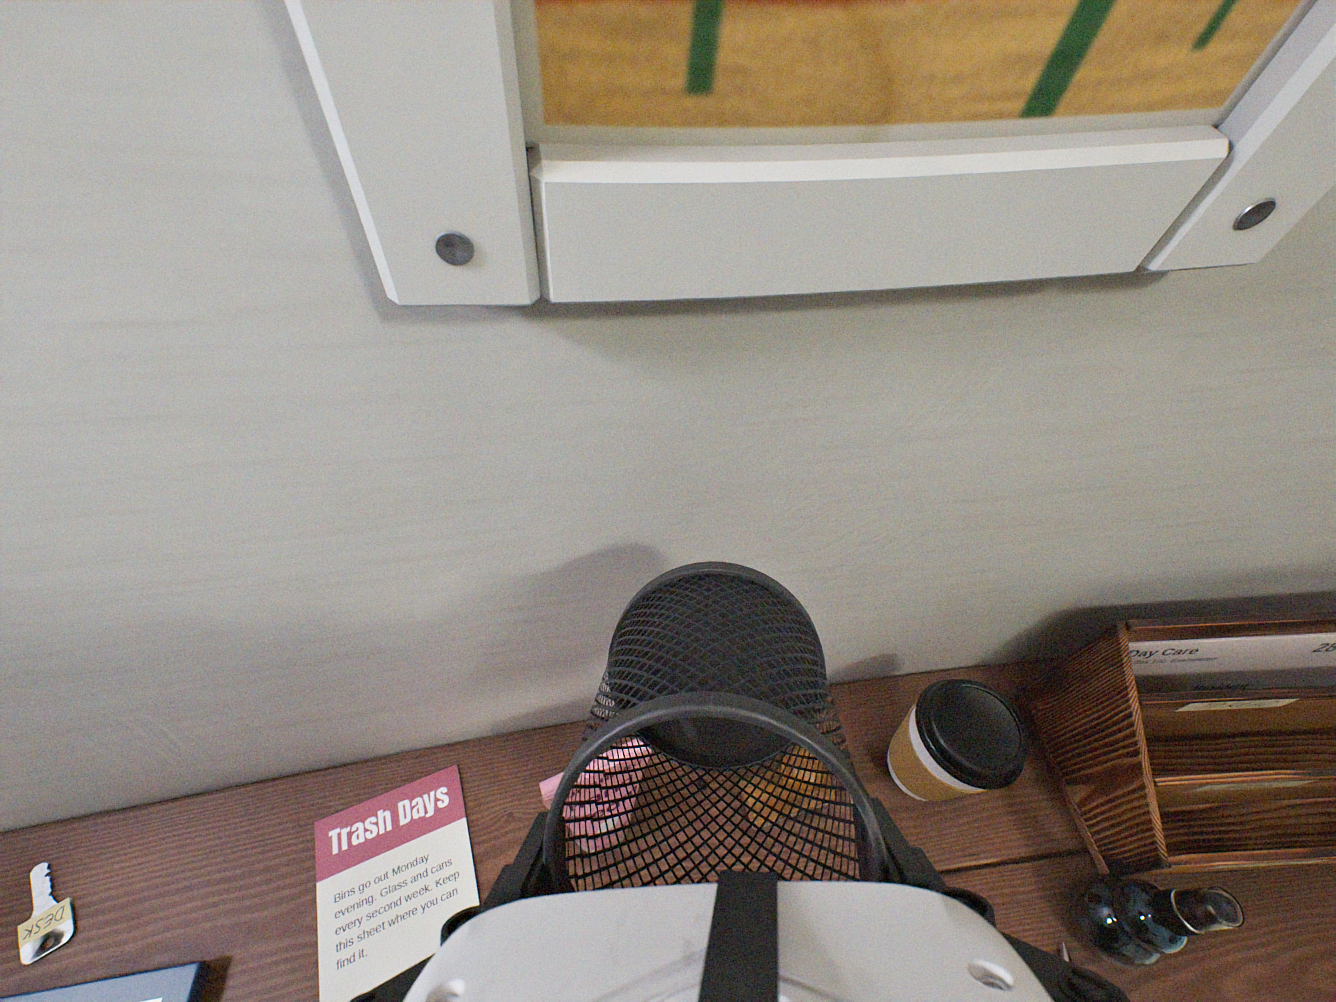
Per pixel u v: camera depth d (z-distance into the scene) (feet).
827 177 0.539
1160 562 1.469
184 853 1.484
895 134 0.557
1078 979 0.423
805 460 0.951
